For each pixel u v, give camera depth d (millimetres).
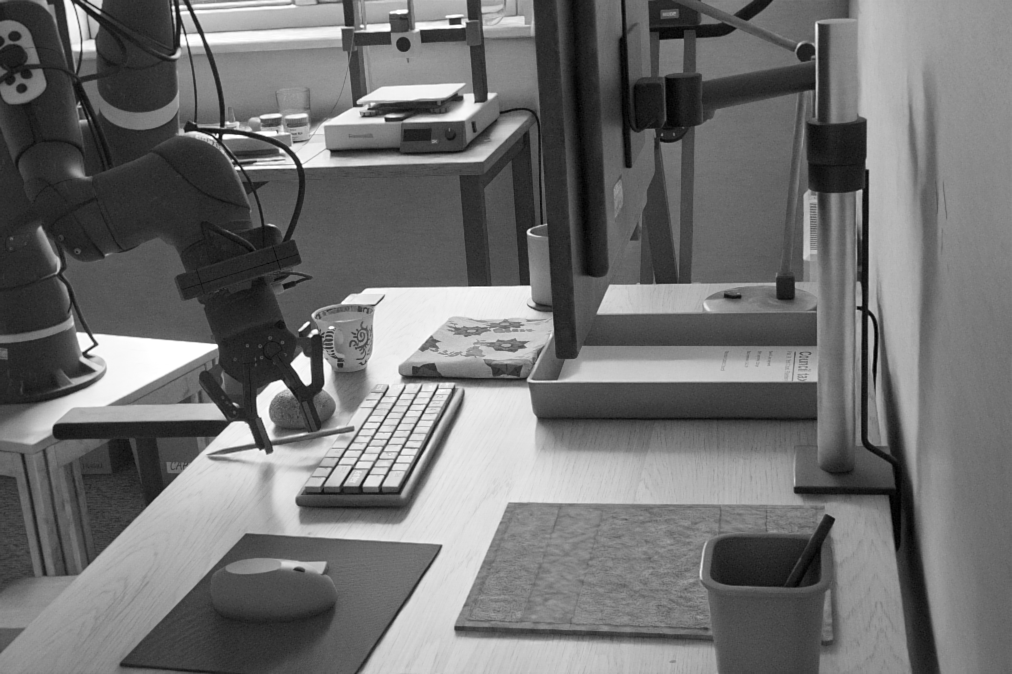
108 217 1495
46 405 2032
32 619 1707
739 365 1641
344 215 3509
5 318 2045
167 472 3307
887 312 1703
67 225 1495
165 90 1899
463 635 1115
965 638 879
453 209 3451
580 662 1065
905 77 1370
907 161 1351
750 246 3339
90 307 3725
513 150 3159
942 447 1020
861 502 1291
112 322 3727
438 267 3505
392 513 1341
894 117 1543
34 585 1799
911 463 1326
